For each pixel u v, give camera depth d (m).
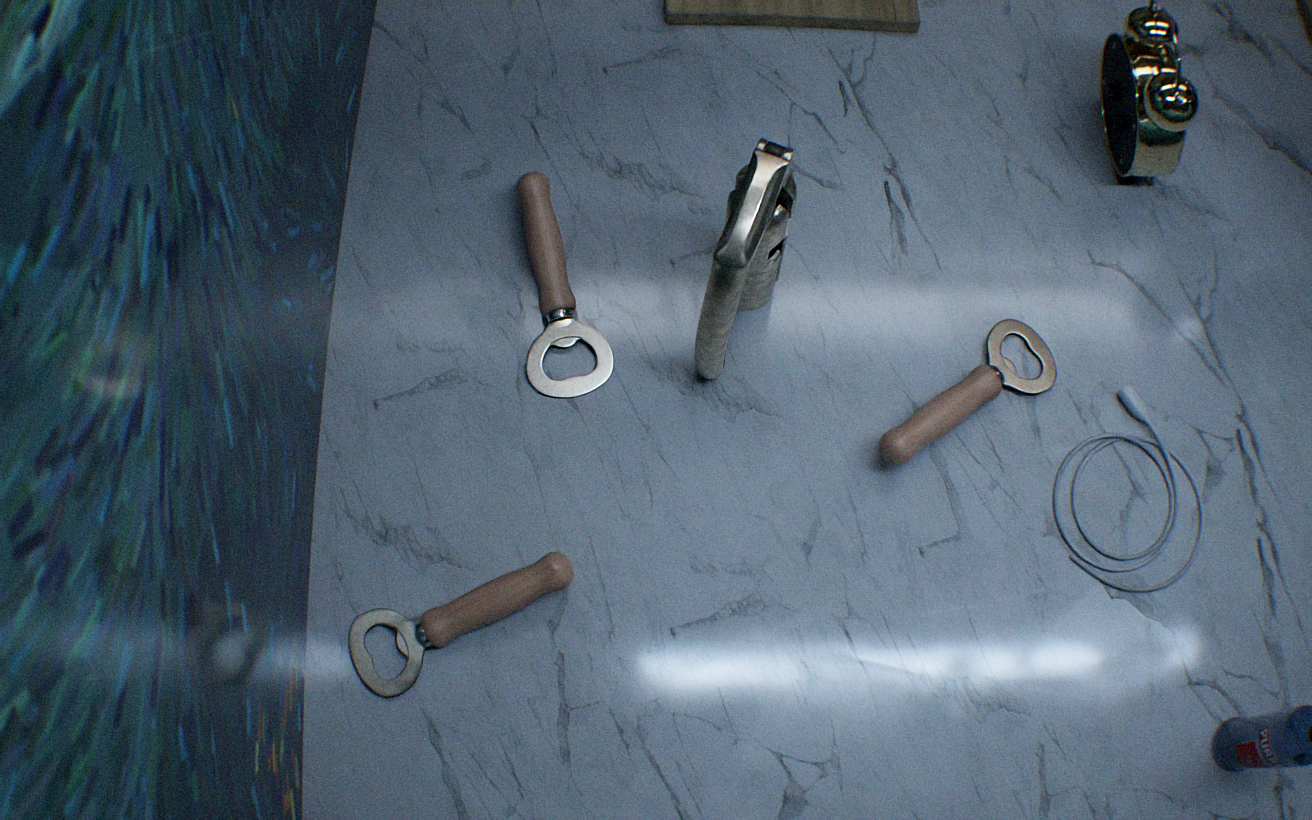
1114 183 0.846
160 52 0.485
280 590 0.693
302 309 0.744
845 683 0.735
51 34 0.377
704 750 0.722
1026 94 0.871
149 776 0.475
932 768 0.716
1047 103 0.868
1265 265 0.826
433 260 0.827
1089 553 0.758
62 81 0.392
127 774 0.452
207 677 0.561
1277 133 0.866
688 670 0.738
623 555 0.762
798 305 0.814
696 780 0.716
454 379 0.799
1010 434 0.785
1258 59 0.890
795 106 0.865
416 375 0.801
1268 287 0.820
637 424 0.789
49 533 0.397
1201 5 0.907
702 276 0.821
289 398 0.718
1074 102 0.869
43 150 0.383
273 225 0.676
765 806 0.711
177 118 0.515
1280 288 0.820
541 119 0.863
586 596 0.754
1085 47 0.887
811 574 0.757
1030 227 0.834
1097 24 0.895
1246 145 0.861
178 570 0.530
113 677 0.448
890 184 0.844
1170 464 0.772
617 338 0.808
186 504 0.543
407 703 0.732
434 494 0.775
